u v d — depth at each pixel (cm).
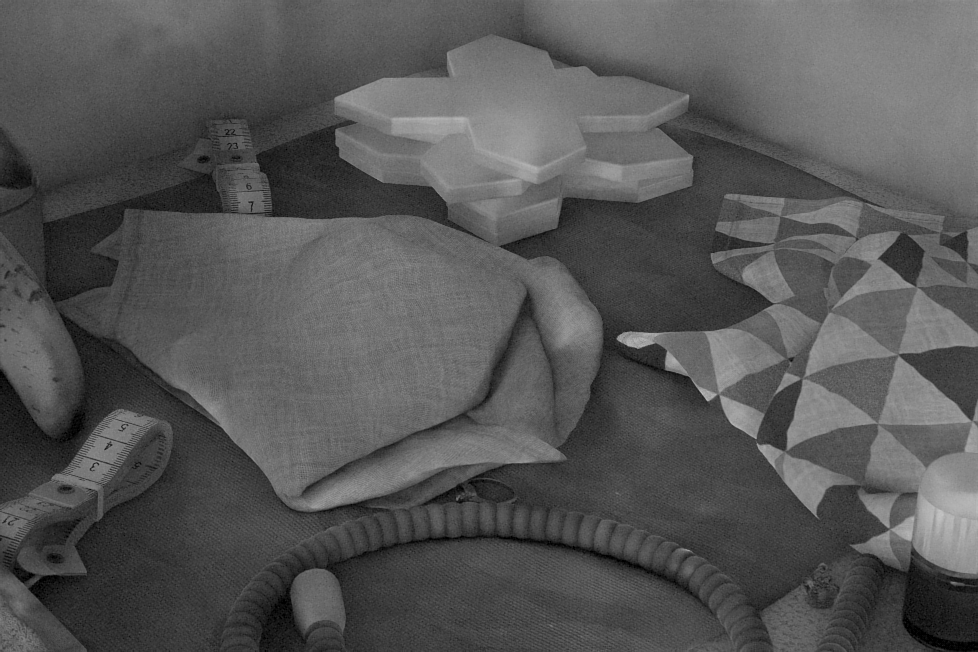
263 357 88.2
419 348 88.7
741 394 89.6
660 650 75.6
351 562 79.7
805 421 86.1
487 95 109.0
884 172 112.2
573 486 84.7
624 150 106.1
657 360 91.9
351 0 116.7
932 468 75.2
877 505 79.9
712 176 110.3
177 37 109.3
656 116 108.4
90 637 75.2
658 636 76.3
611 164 104.8
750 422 88.8
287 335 90.0
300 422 84.3
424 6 120.7
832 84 112.8
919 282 91.6
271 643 75.3
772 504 84.0
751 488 85.1
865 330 89.7
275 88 115.1
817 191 109.1
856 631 75.1
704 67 118.4
